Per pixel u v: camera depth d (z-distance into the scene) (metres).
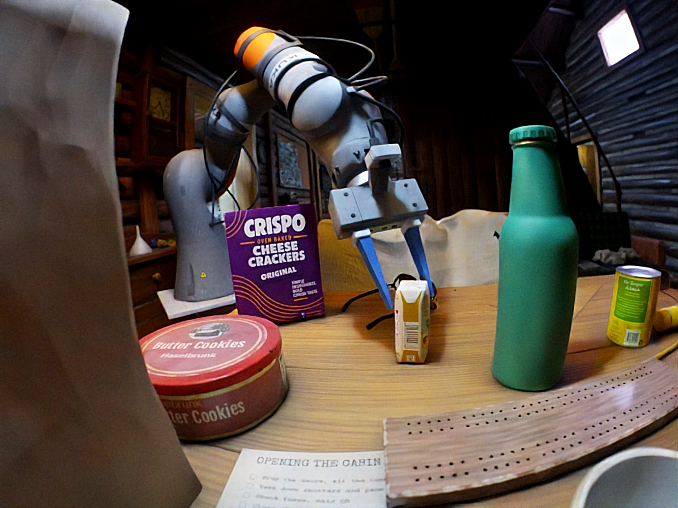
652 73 1.853
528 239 0.247
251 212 0.488
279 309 0.524
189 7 1.149
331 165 0.425
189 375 0.233
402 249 1.080
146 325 0.980
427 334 0.356
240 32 1.571
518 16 1.312
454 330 0.452
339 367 0.376
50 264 0.093
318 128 0.405
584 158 5.105
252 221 0.490
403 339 0.358
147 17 1.094
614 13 1.984
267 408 0.274
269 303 0.516
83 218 0.113
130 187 1.326
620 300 0.296
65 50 0.082
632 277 0.274
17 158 0.071
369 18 1.338
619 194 2.278
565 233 0.232
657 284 0.252
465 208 2.622
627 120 2.668
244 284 0.498
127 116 1.238
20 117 0.067
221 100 0.664
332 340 0.462
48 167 0.090
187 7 1.143
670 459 0.056
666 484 0.052
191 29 1.380
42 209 0.088
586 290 0.520
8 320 0.067
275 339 0.312
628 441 0.140
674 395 0.146
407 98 2.524
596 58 2.881
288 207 0.511
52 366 0.088
